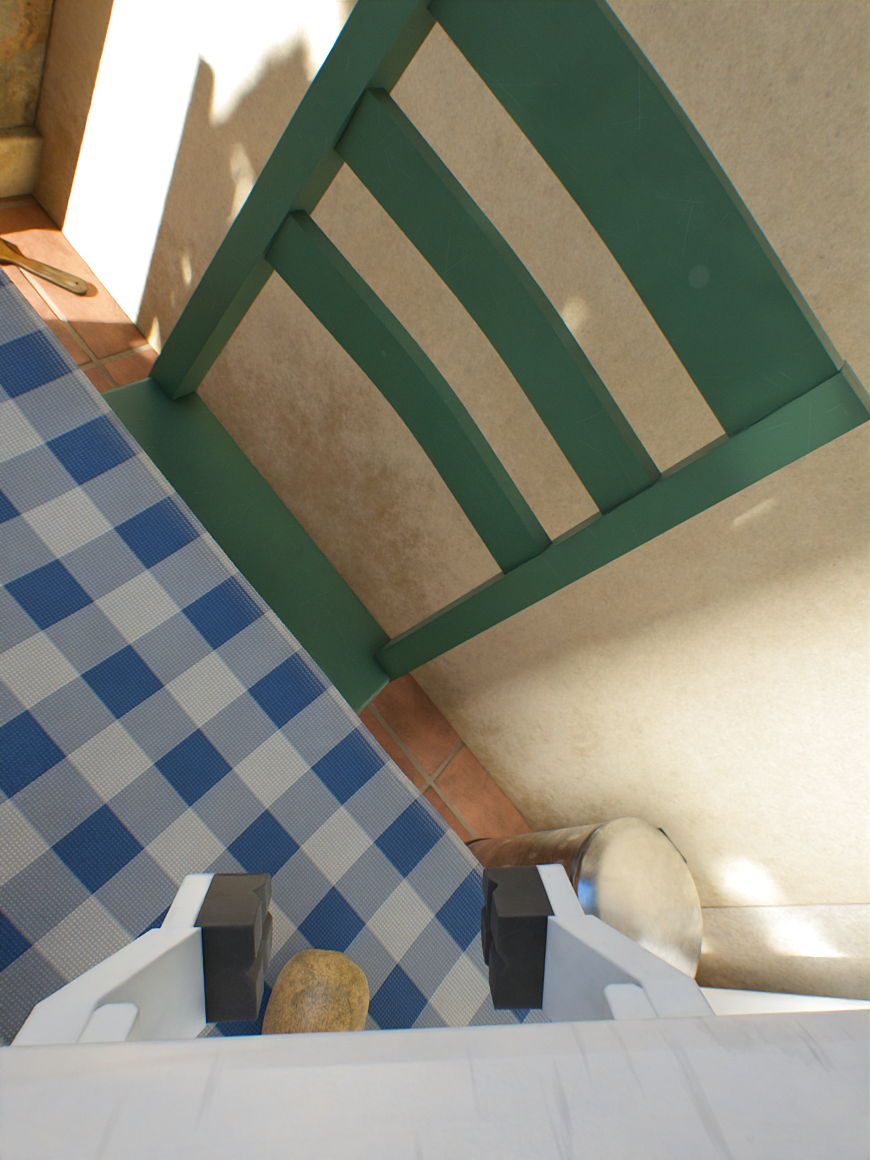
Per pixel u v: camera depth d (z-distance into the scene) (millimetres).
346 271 568
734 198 423
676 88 639
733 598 872
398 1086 73
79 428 339
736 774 1015
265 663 351
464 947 362
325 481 1191
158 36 922
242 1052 77
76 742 297
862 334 656
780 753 952
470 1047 79
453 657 1241
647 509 519
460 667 1244
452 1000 351
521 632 1113
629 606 968
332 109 494
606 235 470
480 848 1190
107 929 281
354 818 352
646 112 421
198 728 328
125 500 340
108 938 280
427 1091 73
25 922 267
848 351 669
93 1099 71
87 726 302
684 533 864
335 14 777
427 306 903
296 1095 72
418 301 907
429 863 365
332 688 364
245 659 347
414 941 350
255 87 880
